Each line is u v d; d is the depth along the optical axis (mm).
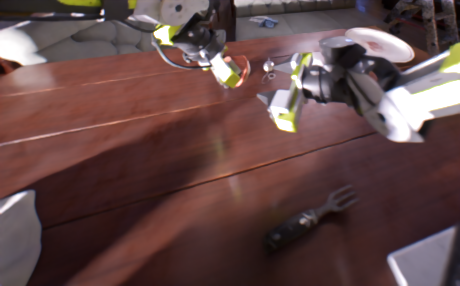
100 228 236
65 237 229
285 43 723
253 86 489
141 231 234
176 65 221
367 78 202
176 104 430
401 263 203
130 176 291
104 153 325
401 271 198
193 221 243
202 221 243
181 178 289
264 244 219
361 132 365
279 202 262
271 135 358
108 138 351
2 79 513
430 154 325
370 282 198
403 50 651
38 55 595
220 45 324
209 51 288
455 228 228
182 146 337
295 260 212
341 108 421
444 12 1674
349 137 355
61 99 444
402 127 177
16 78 517
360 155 323
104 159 315
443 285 183
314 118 395
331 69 252
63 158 317
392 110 183
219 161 313
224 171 299
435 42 1488
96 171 298
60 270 205
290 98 263
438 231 235
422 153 327
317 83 271
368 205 259
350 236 231
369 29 815
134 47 979
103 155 322
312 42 732
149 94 460
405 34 2208
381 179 289
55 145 338
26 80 509
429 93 152
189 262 211
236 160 315
